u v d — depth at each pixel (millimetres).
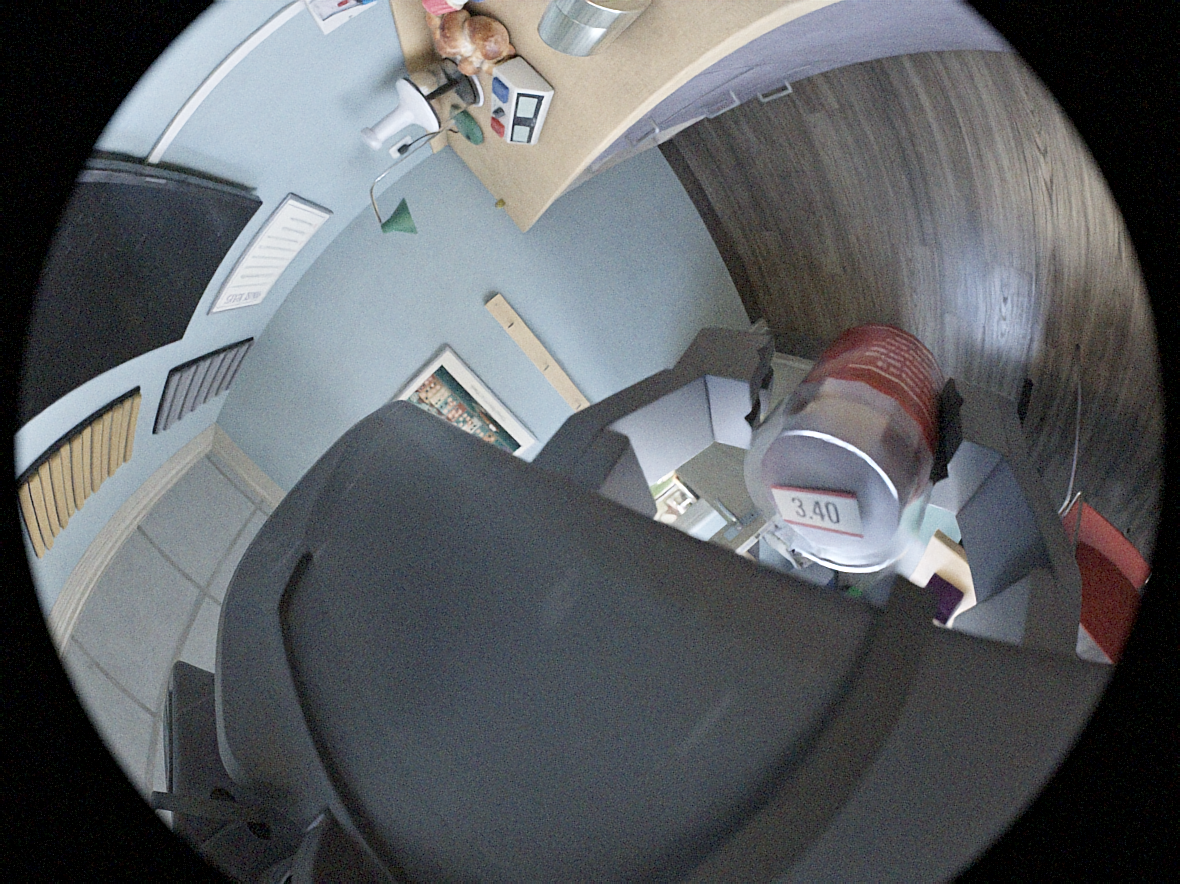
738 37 106
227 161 199
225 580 713
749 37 106
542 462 52
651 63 183
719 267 1521
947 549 410
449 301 1228
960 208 355
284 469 1227
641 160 1175
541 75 292
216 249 322
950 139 228
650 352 1613
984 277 410
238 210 305
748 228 1279
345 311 1085
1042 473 394
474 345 1341
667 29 132
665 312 1545
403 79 322
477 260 1193
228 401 978
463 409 1428
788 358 1438
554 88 307
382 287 1105
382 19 165
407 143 714
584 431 53
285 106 212
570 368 1523
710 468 1285
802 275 1209
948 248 484
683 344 1650
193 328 456
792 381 1317
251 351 959
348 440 67
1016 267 275
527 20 186
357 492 53
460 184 1025
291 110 236
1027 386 382
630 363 1605
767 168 901
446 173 983
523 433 1570
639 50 173
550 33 144
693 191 1299
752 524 974
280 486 1247
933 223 480
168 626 332
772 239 1204
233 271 483
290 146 329
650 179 1229
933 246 534
